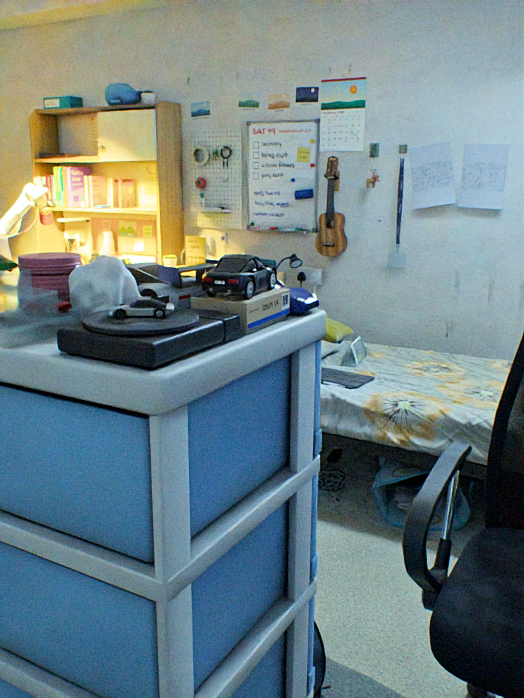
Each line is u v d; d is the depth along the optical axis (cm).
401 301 356.9
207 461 80.4
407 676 184.8
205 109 391.7
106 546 77.7
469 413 249.2
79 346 72.2
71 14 412.1
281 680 108.5
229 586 89.0
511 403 157.1
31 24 440.2
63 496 79.4
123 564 75.4
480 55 312.9
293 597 103.7
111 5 389.6
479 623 126.1
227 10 371.9
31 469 81.3
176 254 413.1
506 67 308.5
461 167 327.5
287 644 106.3
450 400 263.5
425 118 331.2
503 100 312.0
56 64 440.5
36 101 455.9
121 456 72.9
